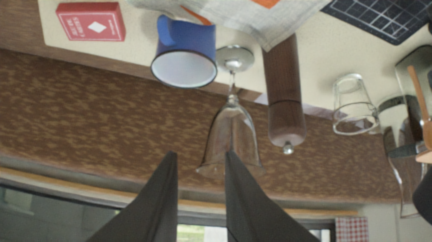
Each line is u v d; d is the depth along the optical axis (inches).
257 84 21.47
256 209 2.30
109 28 15.83
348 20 14.55
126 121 40.37
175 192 3.25
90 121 38.71
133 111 41.34
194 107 44.69
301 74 19.84
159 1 14.50
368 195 48.07
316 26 15.48
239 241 2.46
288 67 14.48
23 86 37.54
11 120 35.06
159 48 14.46
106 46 18.53
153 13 15.68
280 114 13.48
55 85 39.20
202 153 41.84
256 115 47.63
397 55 16.71
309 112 49.45
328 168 47.70
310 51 17.51
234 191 2.74
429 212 7.15
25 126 35.41
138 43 18.12
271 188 42.75
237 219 2.57
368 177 49.87
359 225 46.55
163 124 41.92
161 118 42.23
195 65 16.99
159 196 2.54
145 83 43.86
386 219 51.24
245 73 20.32
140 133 40.27
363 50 16.78
